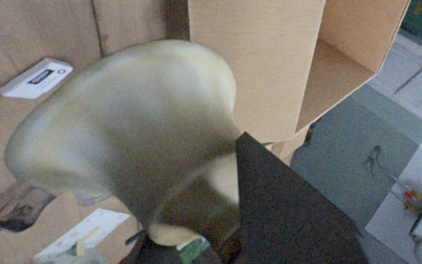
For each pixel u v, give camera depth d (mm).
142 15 367
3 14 280
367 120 1712
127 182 96
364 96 1776
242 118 399
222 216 97
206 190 95
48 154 100
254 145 95
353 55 677
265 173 78
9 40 291
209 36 307
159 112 104
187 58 119
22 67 307
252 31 317
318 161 2117
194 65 122
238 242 92
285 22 320
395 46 2639
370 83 1889
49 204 416
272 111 406
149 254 98
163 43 114
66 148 100
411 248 1808
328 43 714
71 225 463
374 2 592
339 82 599
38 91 314
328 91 569
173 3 392
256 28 316
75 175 105
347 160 1924
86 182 107
